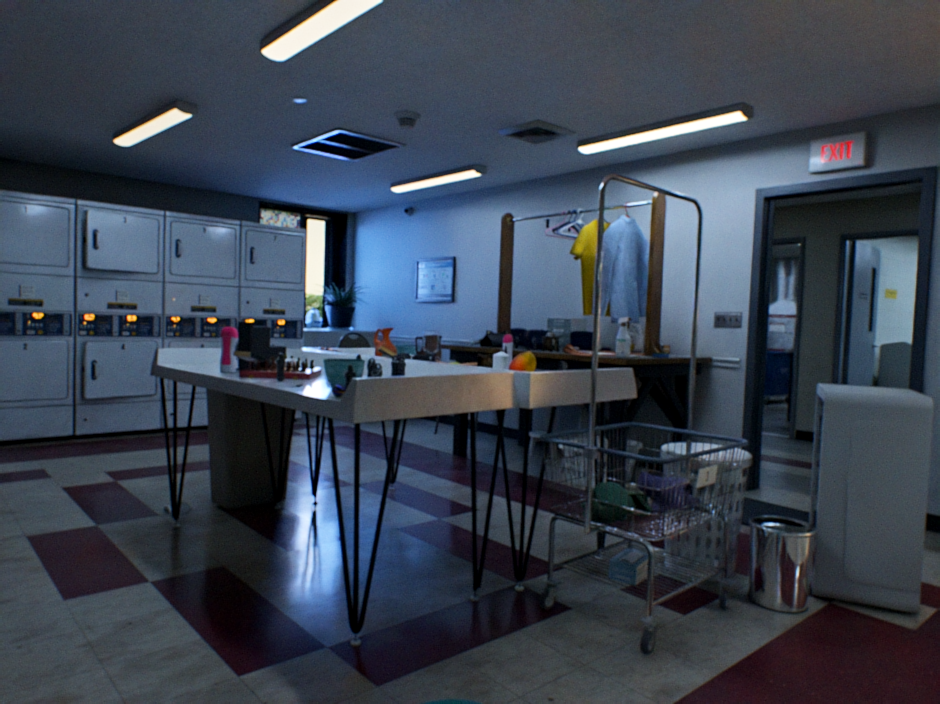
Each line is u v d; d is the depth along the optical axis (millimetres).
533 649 2275
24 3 2944
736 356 4695
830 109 3959
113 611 2448
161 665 2088
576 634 2396
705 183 4868
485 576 2911
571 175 5818
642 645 2245
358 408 2103
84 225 5552
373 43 3240
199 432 6130
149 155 5761
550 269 6006
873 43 3043
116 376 5683
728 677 2137
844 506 2716
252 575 2830
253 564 2955
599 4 2766
